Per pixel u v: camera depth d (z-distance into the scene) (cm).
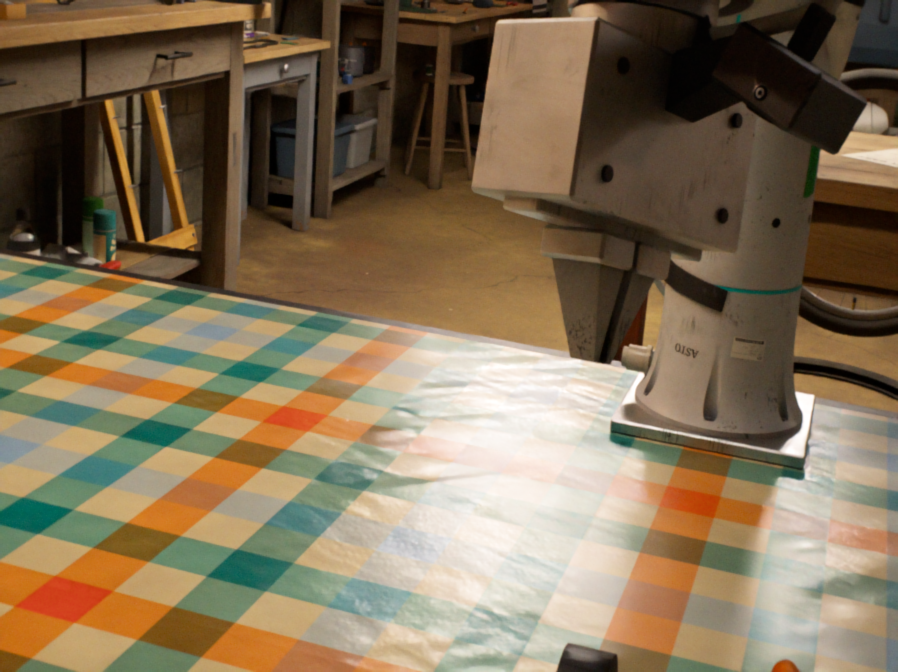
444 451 113.0
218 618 83.8
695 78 51.8
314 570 90.9
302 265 485.5
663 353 122.7
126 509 97.3
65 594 85.0
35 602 83.7
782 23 51.0
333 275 476.1
